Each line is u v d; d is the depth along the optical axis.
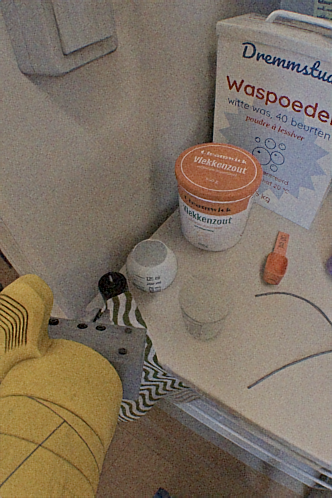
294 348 0.343
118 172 0.360
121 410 0.460
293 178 0.405
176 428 1.056
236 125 0.408
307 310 0.370
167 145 0.420
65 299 0.391
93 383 0.158
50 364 0.157
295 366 0.330
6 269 1.554
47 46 0.161
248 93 0.358
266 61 0.310
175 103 0.384
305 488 0.866
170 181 0.479
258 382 0.321
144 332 0.239
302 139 0.353
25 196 0.262
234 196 0.339
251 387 0.319
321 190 0.385
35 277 0.166
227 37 0.317
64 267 0.360
